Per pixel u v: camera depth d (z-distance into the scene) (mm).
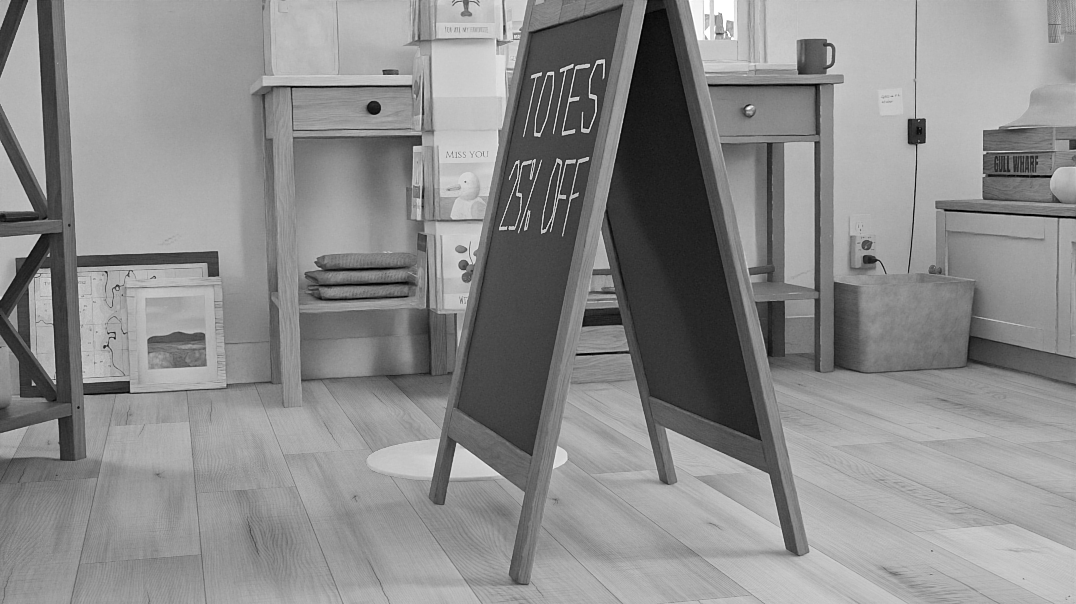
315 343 4093
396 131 3642
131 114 3935
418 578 2133
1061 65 4580
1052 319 3771
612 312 4305
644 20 2217
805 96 3983
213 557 2268
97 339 3914
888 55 4439
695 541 2308
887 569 2134
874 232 4480
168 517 2530
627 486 2700
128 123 3936
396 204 4126
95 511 2584
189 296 3963
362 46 3888
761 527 2387
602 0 2189
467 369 2553
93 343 3911
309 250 4080
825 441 3084
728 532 2359
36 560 2270
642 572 2142
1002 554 2201
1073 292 3691
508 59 3883
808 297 4026
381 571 2173
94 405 3724
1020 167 4076
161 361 3929
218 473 2881
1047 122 3982
